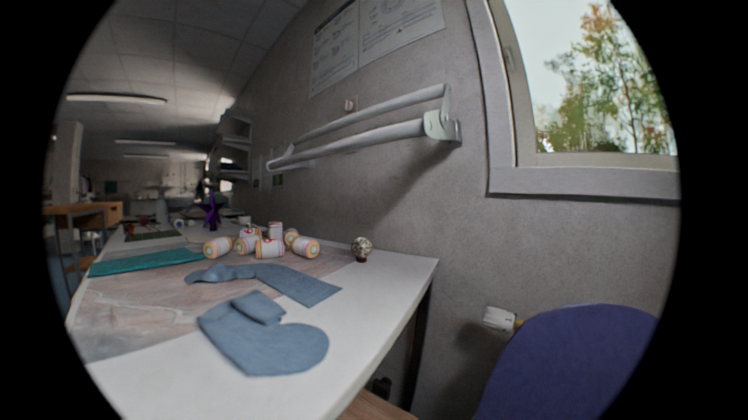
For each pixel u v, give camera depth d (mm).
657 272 136
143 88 1457
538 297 328
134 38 759
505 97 355
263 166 1413
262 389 124
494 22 617
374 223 661
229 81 1844
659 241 140
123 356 96
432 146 507
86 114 1327
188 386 103
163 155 4767
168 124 2671
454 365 456
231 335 176
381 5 582
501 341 375
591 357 152
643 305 149
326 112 833
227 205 2370
